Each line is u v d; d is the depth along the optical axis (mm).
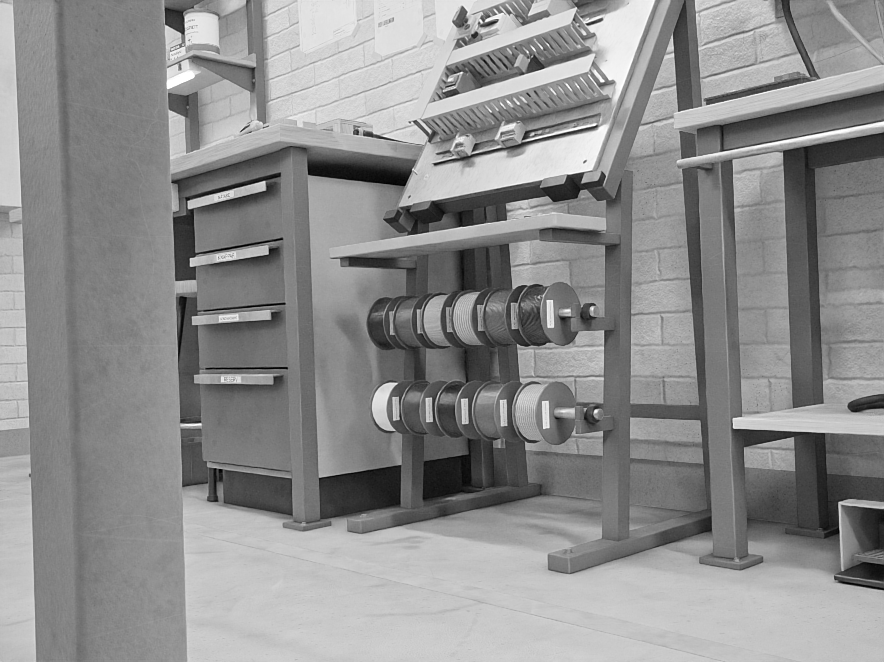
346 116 3071
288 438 2214
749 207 2072
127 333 332
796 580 1563
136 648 331
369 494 2349
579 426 1713
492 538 1966
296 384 2147
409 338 2016
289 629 1393
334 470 2264
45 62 326
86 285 322
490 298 1846
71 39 321
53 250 325
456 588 1583
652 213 2249
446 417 1924
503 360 2427
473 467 2564
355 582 1649
